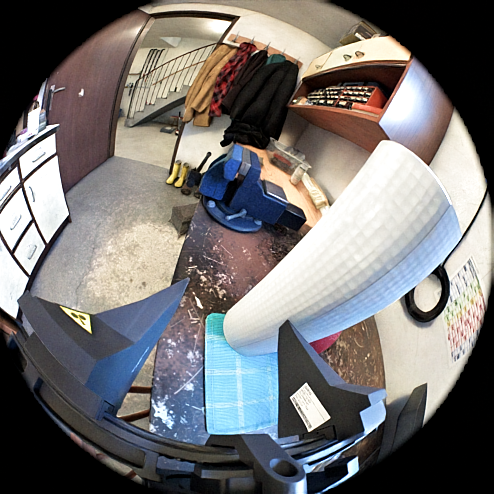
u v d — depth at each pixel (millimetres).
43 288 424
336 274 78
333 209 89
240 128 1014
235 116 1073
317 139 1054
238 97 962
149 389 188
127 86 1958
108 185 1188
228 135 1018
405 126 190
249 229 364
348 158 710
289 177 941
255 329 144
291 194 743
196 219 328
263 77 817
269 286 133
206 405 130
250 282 288
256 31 507
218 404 136
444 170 163
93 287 682
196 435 95
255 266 317
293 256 116
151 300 56
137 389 150
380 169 54
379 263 59
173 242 1172
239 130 1018
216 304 235
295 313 105
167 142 2296
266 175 763
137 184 1374
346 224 74
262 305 135
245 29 490
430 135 152
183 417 109
